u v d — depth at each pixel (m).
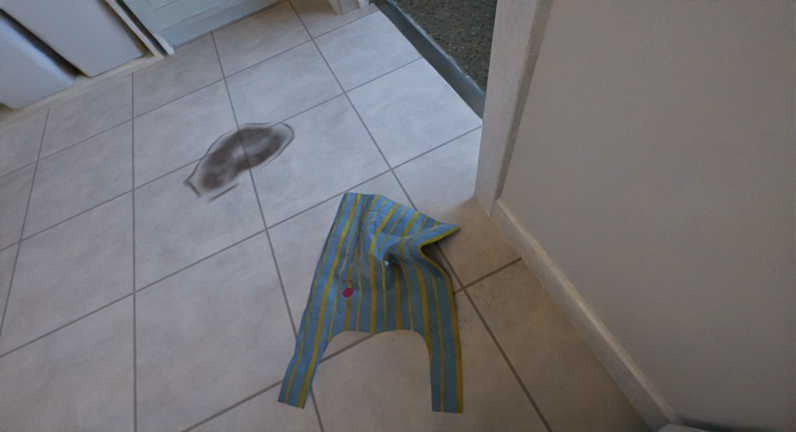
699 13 0.184
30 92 1.063
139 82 1.071
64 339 0.644
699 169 0.224
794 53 0.156
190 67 1.060
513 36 0.316
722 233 0.229
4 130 1.073
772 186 0.189
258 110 0.889
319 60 0.952
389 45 0.928
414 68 0.859
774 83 0.168
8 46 0.953
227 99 0.939
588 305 0.448
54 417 0.571
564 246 0.436
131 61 1.113
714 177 0.217
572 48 0.275
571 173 0.352
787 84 0.164
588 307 0.447
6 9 0.894
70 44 1.009
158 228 0.743
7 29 0.934
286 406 0.513
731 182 0.209
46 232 0.802
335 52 0.958
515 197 0.504
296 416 0.504
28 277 0.741
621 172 0.288
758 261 0.215
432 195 0.657
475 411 0.466
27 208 0.859
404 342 0.529
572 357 0.478
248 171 0.782
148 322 0.630
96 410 0.564
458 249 0.591
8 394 0.608
